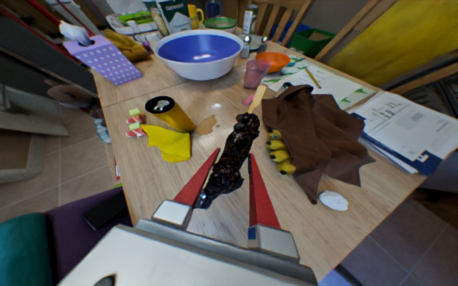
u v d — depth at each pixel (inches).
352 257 25.22
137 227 1.99
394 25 11.97
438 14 10.12
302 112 9.69
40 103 45.80
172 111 6.70
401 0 10.92
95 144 40.91
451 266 24.28
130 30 23.42
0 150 32.04
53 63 31.80
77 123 45.99
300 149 7.94
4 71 27.46
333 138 9.06
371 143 9.87
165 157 9.86
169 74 16.41
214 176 4.30
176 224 2.05
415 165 8.81
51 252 7.72
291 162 7.43
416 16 10.83
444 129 10.24
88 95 15.70
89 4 82.11
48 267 5.09
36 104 43.85
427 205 29.02
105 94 14.39
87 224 7.13
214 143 10.57
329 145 8.34
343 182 8.68
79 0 78.95
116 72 13.97
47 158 38.46
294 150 7.86
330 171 8.43
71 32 10.19
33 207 31.18
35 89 32.78
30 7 73.37
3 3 68.84
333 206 7.32
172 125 8.43
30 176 34.17
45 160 38.11
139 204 8.16
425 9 10.36
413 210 29.40
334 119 11.16
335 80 14.88
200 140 10.76
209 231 7.33
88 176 35.18
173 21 15.35
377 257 25.16
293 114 10.50
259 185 3.23
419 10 10.60
